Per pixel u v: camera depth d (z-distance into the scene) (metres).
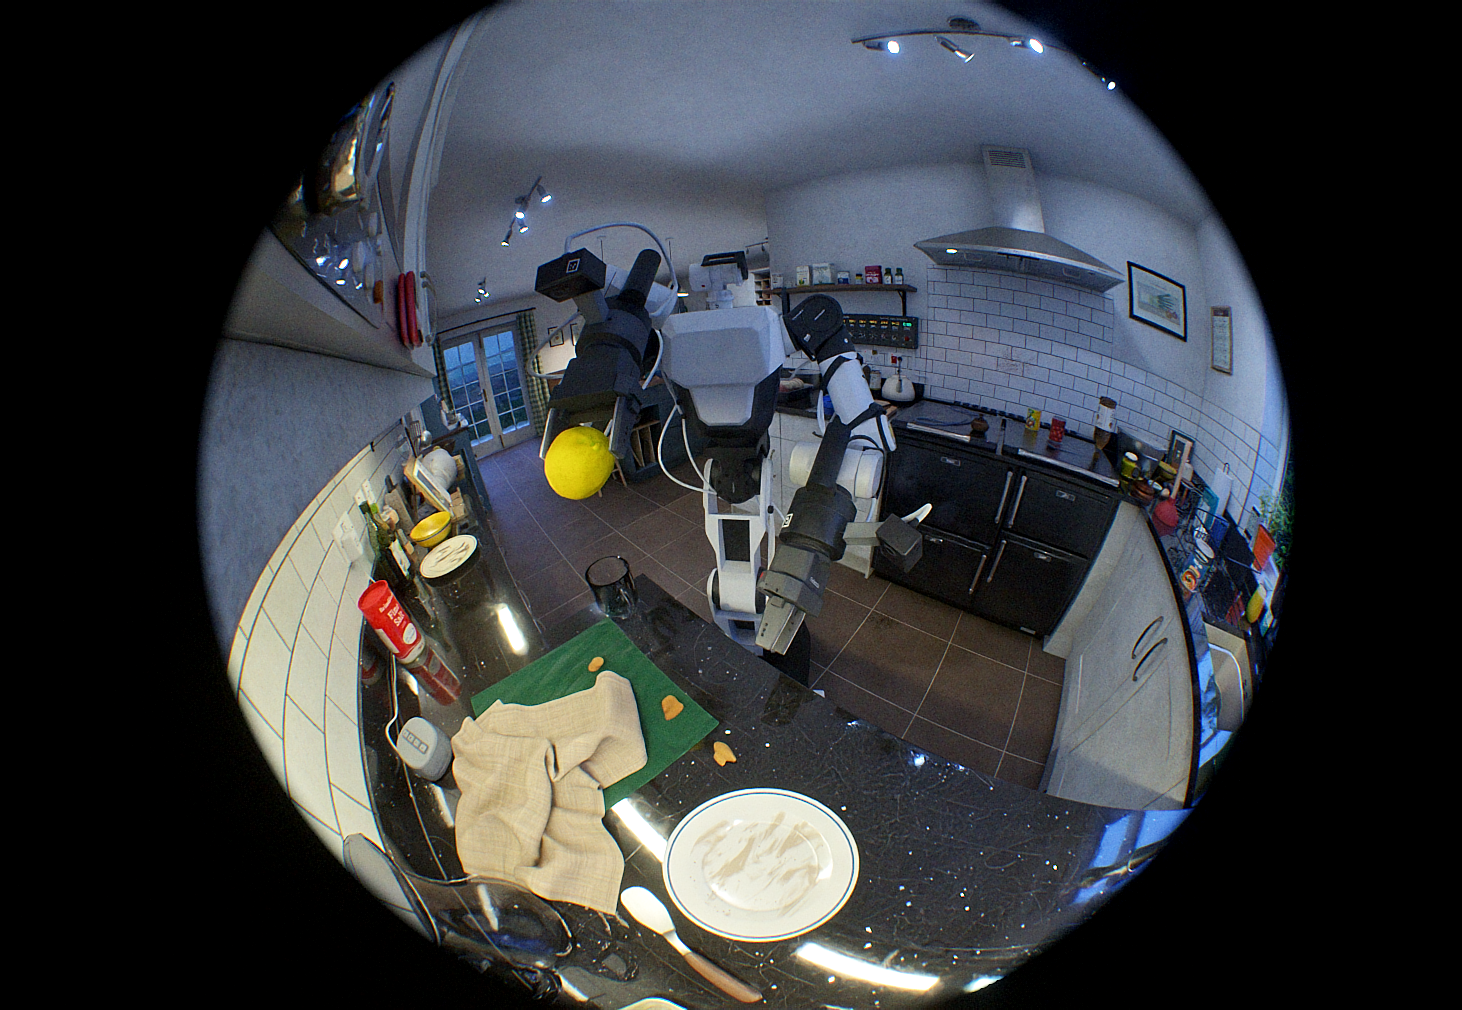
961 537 1.347
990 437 1.162
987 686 1.108
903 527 0.359
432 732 0.256
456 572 0.657
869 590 1.781
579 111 0.615
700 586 1.920
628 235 2.568
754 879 0.187
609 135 0.868
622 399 0.334
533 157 0.835
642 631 0.529
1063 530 0.975
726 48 0.397
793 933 0.116
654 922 0.129
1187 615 0.247
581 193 1.423
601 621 0.547
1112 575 0.825
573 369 0.356
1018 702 0.981
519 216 1.187
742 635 1.156
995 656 1.233
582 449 0.301
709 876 0.191
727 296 0.658
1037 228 0.815
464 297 2.825
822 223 1.740
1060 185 0.669
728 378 0.691
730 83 0.615
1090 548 0.897
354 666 0.240
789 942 0.109
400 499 0.719
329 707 0.120
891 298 1.707
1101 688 0.565
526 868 0.142
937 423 1.327
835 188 1.553
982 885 0.110
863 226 1.588
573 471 0.301
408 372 0.311
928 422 1.340
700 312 0.660
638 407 0.352
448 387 3.727
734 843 0.230
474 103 0.283
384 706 0.261
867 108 0.725
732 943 0.110
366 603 0.339
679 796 0.287
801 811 0.256
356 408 0.099
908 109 0.658
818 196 1.651
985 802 0.213
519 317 4.262
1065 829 0.116
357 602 0.350
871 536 0.392
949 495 1.317
